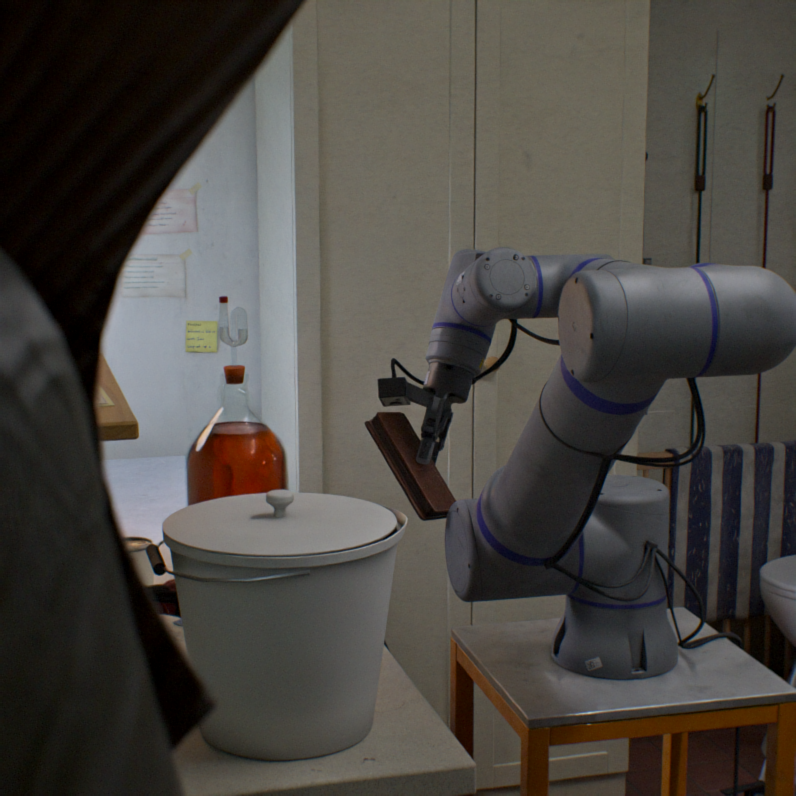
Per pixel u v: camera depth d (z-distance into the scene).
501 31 3.165
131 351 3.526
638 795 3.628
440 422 2.379
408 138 3.154
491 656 2.372
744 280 1.759
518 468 2.037
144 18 0.167
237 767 1.691
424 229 3.199
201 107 0.176
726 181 4.099
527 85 3.201
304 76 3.067
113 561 0.152
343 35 3.080
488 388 3.294
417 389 2.408
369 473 3.265
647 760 3.824
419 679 3.384
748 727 4.030
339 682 1.699
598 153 3.271
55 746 0.137
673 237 4.088
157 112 0.174
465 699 2.505
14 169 0.169
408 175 3.169
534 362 3.319
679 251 4.100
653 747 3.904
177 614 1.895
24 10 0.161
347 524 1.728
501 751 3.471
